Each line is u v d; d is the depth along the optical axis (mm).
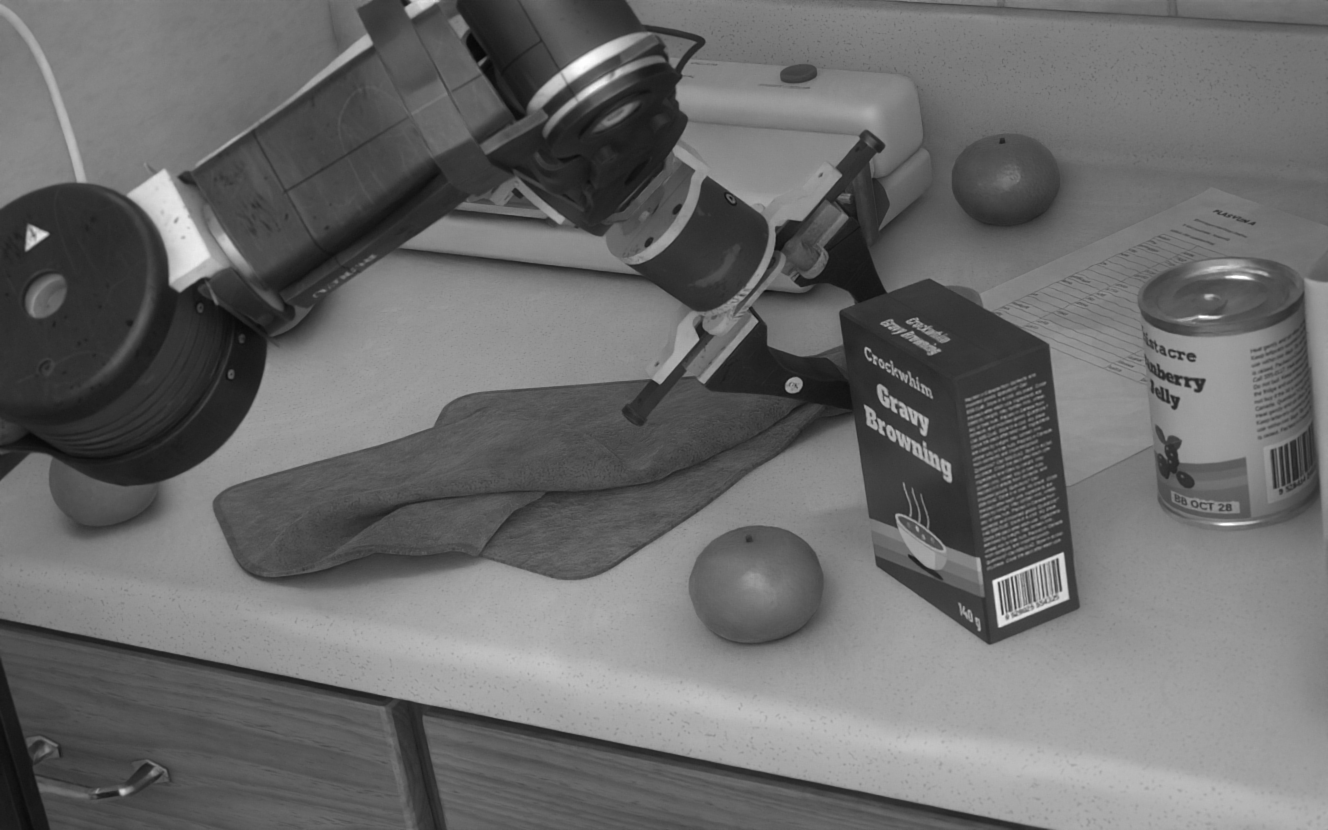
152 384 1280
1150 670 1457
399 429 1795
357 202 1271
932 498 1494
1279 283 1547
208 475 1779
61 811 1820
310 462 1774
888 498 1537
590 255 1927
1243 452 1538
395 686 1602
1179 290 1555
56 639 1752
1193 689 1437
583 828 1600
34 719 1793
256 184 1280
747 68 1984
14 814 1494
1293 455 1548
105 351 1261
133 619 1684
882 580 1565
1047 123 1992
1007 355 1446
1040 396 1459
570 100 1263
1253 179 1924
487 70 1391
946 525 1491
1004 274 1857
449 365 1860
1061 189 1953
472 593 1615
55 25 2037
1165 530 1567
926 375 1456
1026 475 1470
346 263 1293
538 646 1558
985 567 1478
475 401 1806
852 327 1508
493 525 1654
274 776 1707
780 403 1715
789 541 1521
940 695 1464
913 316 1497
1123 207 1916
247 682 1683
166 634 1676
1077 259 1859
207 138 2170
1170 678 1448
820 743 1469
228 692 1694
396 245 1311
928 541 1514
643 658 1533
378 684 1608
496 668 1559
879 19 2022
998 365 1442
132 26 2096
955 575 1501
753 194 1850
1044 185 1896
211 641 1660
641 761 1557
